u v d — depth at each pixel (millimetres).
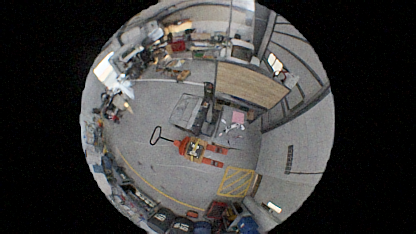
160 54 5610
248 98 1374
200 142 2033
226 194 1485
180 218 887
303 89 625
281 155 1045
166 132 2245
